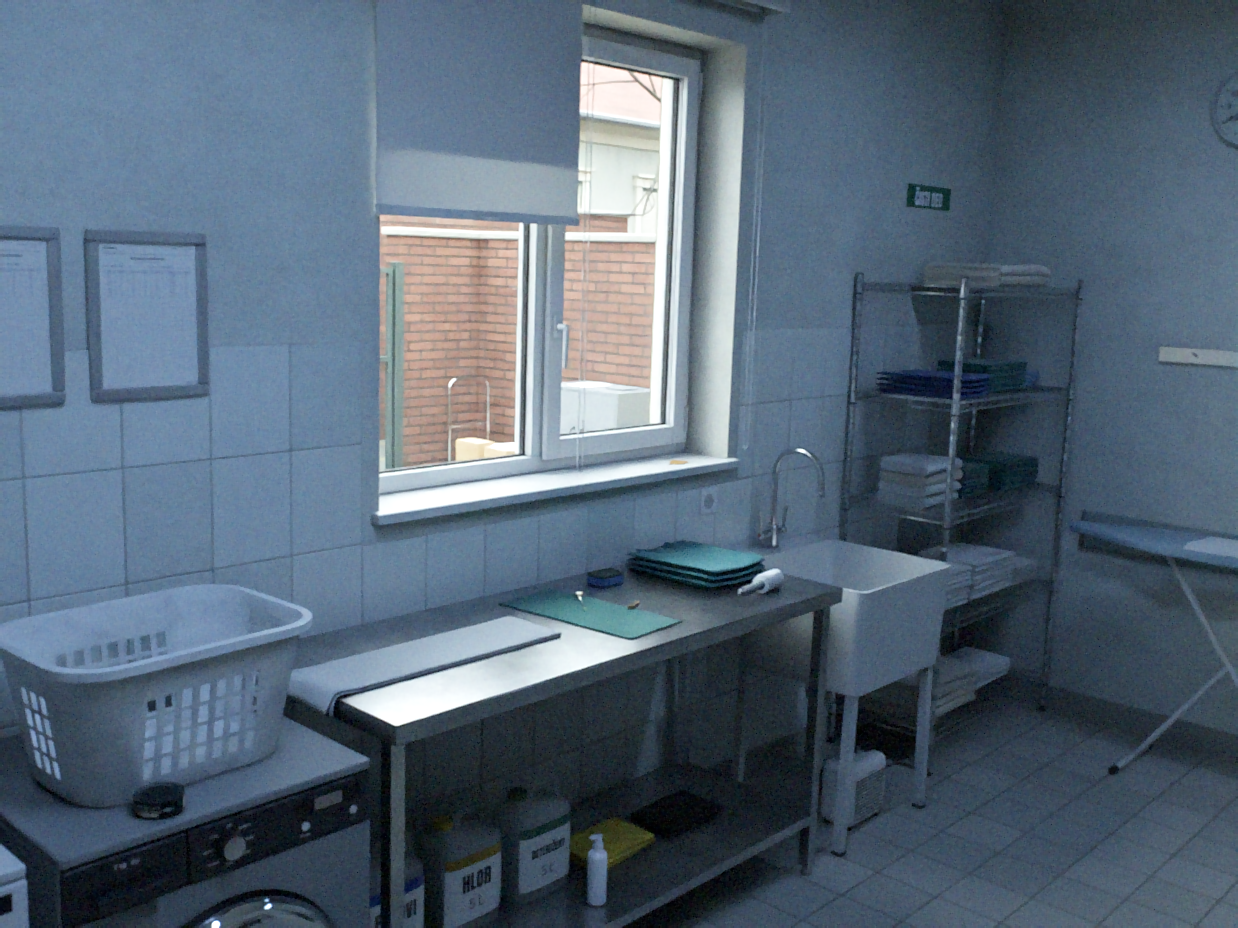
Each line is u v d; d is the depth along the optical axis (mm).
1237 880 3784
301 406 2859
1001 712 5156
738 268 3992
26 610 2458
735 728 4096
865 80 4381
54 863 1960
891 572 4232
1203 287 4652
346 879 2380
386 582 3108
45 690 2093
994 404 5273
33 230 2359
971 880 3725
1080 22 4874
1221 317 4619
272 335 2783
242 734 2301
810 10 4091
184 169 2580
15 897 1925
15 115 2323
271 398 2798
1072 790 4399
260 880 2236
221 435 2719
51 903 1984
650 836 3436
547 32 3240
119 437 2550
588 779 3779
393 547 3110
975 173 5055
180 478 2662
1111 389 4925
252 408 2767
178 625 2524
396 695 2584
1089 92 4875
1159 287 4762
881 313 4667
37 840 2013
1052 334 5070
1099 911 3568
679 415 4112
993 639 5378
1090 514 5010
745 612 3288
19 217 2353
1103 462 4974
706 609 3304
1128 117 4782
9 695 2455
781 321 4204
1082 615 5094
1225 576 4695
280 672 2332
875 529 4840
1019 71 5062
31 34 2325
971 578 4749
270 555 2851
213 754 2366
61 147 2392
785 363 4247
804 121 4148
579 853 3326
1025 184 5089
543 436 3678
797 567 4253
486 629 3029
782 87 4035
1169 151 4690
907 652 3946
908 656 3956
